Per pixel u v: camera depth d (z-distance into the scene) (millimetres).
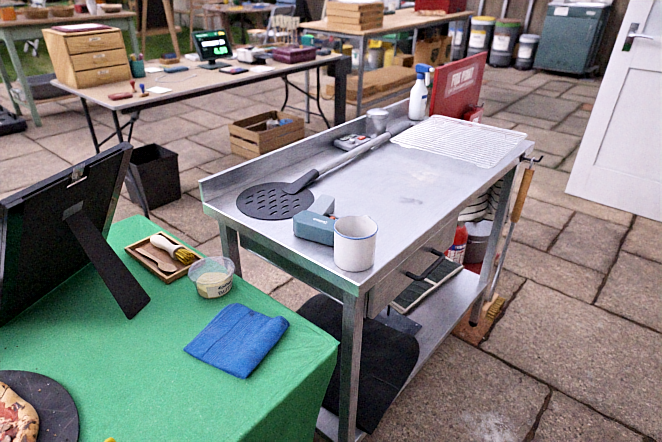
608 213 2765
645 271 2257
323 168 1213
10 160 3375
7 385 733
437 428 1493
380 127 1465
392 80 4176
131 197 2827
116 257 887
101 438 673
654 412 1558
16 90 4077
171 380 765
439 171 1264
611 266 2297
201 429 687
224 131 3984
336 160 1255
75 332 860
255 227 994
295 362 801
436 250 1068
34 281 871
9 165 3296
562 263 2307
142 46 4770
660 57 2375
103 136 3842
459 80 1830
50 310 912
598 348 1808
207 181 1073
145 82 2498
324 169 1214
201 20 8702
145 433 681
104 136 3843
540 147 3720
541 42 5822
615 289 2131
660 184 2593
